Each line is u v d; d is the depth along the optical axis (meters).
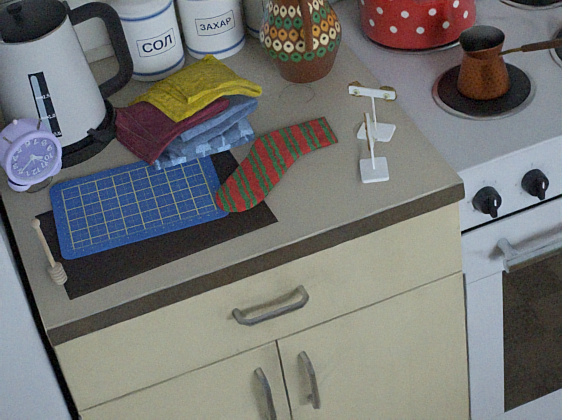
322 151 1.776
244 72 1.963
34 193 1.791
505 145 1.764
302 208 1.684
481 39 1.849
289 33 1.846
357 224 1.656
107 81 1.872
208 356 1.718
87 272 1.640
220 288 1.652
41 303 1.605
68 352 1.619
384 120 1.815
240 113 1.825
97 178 1.794
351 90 1.756
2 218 1.834
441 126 1.819
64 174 1.817
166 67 1.965
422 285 1.798
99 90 1.864
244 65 1.979
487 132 1.793
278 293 1.697
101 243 1.678
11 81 1.759
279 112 1.865
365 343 1.821
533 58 1.925
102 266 1.645
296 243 1.635
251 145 1.810
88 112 1.819
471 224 1.810
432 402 1.961
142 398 1.718
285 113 1.861
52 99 1.772
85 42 2.038
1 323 1.561
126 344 1.649
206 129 1.805
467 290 1.882
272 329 1.733
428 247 1.752
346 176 1.725
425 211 1.689
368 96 1.867
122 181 1.780
